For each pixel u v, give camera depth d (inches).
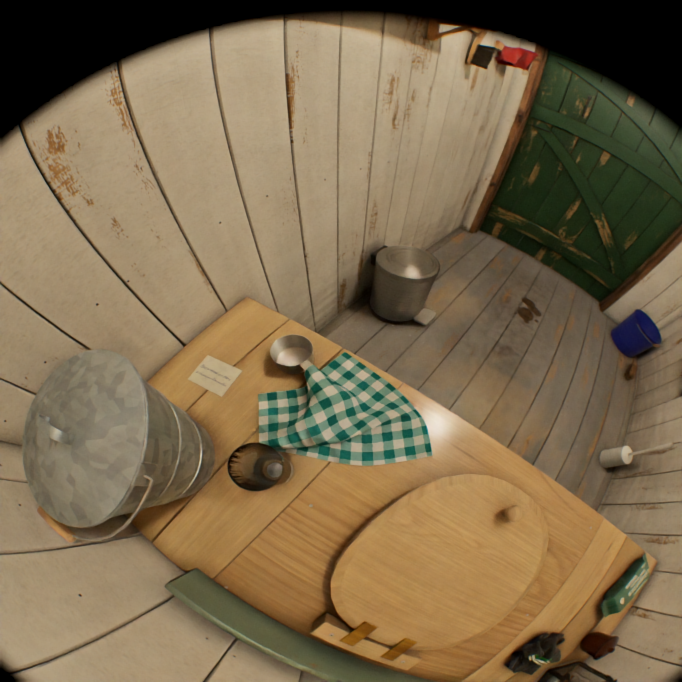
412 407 20.71
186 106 4.77
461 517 16.41
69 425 8.67
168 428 12.03
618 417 39.71
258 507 17.98
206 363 21.81
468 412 39.39
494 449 19.79
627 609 12.53
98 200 7.14
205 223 14.55
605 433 38.51
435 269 33.54
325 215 23.10
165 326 19.40
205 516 17.52
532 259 54.57
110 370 10.16
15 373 9.19
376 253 34.89
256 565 16.40
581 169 23.65
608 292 46.15
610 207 27.24
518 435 38.27
